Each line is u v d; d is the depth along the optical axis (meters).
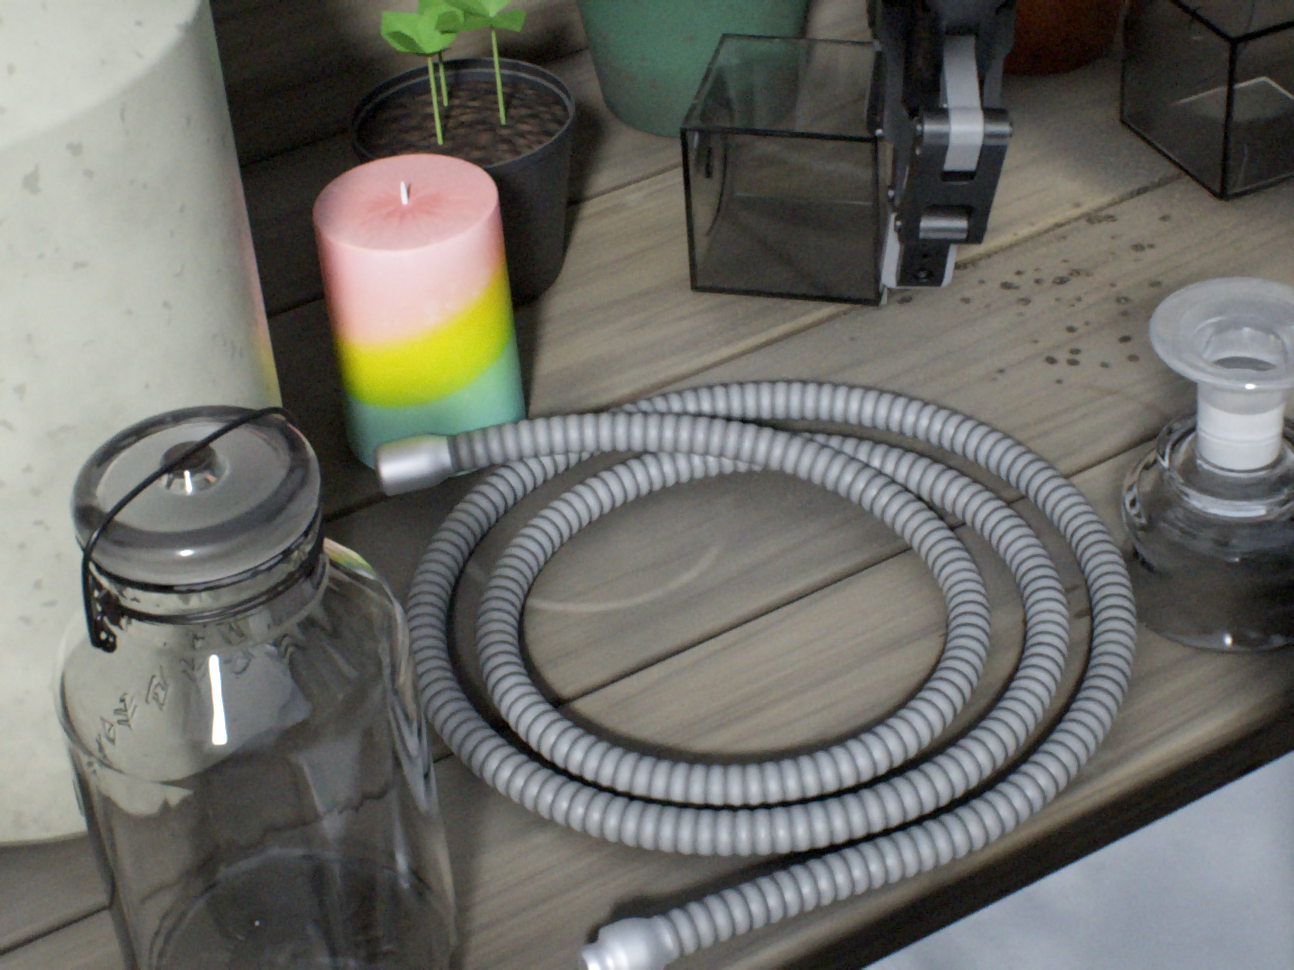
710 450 0.948
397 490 0.955
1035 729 0.854
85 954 0.802
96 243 0.730
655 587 0.924
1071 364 1.011
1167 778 0.851
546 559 0.929
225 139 0.783
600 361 1.034
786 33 1.145
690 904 0.779
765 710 0.870
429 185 0.950
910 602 0.908
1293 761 0.796
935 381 1.010
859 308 1.053
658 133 1.165
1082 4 1.165
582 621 0.912
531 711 0.853
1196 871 0.763
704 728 0.865
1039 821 0.825
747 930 0.782
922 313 1.046
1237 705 0.857
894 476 0.946
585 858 0.822
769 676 0.883
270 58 1.148
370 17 1.164
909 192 0.760
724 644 0.897
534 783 0.828
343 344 0.956
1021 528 0.911
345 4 1.154
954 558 0.901
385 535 0.957
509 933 0.799
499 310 0.955
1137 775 0.841
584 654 0.898
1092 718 0.834
